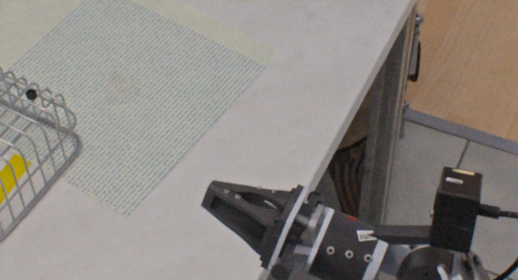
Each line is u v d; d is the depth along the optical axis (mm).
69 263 1278
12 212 1293
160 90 1433
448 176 978
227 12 1517
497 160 2400
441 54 2584
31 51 1473
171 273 1270
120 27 1500
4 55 1469
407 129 2451
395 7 1523
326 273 988
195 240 1297
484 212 977
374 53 1472
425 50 2592
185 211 1321
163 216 1317
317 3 1527
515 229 2294
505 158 2404
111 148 1377
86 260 1281
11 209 1290
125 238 1298
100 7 1522
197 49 1476
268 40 1486
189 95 1428
